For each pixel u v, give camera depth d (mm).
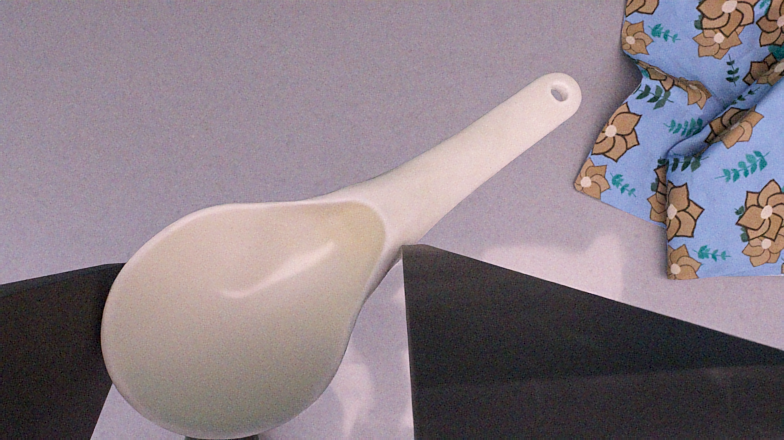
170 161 433
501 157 139
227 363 120
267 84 439
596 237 424
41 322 92
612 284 420
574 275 421
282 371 121
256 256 128
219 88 439
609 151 419
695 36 429
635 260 422
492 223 426
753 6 411
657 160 422
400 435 410
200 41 444
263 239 128
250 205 124
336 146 433
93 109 438
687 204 394
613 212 426
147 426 412
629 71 438
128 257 425
